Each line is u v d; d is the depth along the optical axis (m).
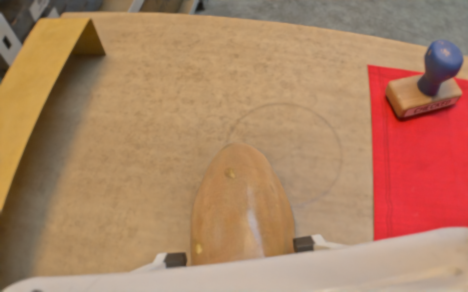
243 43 0.302
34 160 0.255
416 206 0.244
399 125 0.271
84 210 0.240
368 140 0.267
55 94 0.280
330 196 0.248
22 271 0.220
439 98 0.261
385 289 0.086
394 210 0.242
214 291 0.121
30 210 0.239
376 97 0.281
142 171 0.253
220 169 0.207
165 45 0.300
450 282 0.084
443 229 0.149
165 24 0.311
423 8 1.612
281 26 0.311
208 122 0.270
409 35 1.527
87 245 0.230
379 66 0.295
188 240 0.234
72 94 0.280
